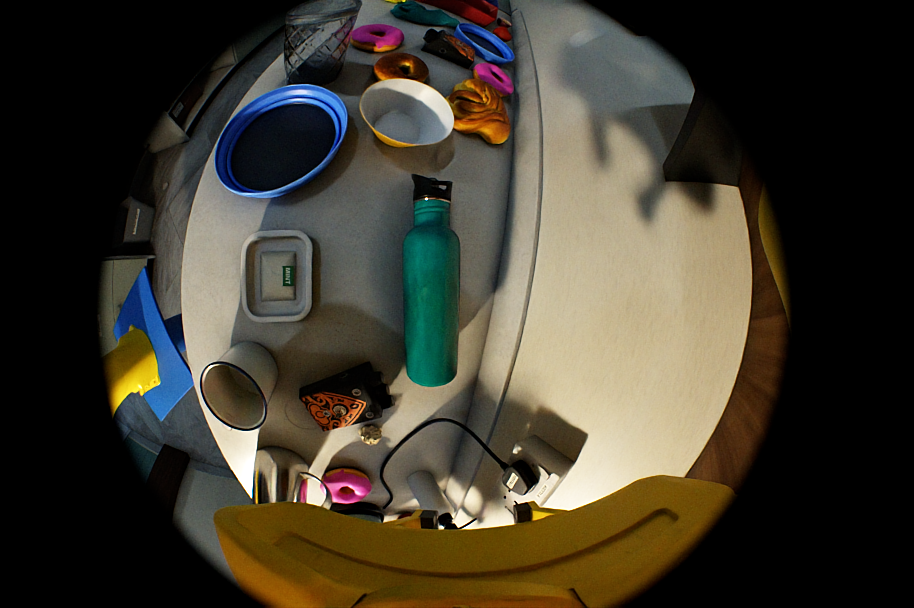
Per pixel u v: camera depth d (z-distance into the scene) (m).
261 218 0.165
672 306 0.124
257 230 0.166
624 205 0.165
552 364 0.258
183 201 0.369
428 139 0.215
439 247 0.211
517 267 0.311
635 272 0.163
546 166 0.266
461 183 0.282
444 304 0.228
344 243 0.226
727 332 0.060
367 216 0.231
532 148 0.269
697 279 0.095
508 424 0.313
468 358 0.358
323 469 0.259
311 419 0.241
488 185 0.306
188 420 0.511
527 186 0.288
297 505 0.055
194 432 0.531
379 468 0.315
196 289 0.130
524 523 0.053
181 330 0.270
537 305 0.291
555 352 0.257
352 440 0.279
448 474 0.417
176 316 0.267
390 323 0.277
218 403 0.122
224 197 0.127
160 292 0.379
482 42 0.196
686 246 0.103
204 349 0.145
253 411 0.159
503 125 0.246
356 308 0.250
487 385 0.350
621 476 0.130
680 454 0.076
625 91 0.091
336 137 0.173
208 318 0.147
